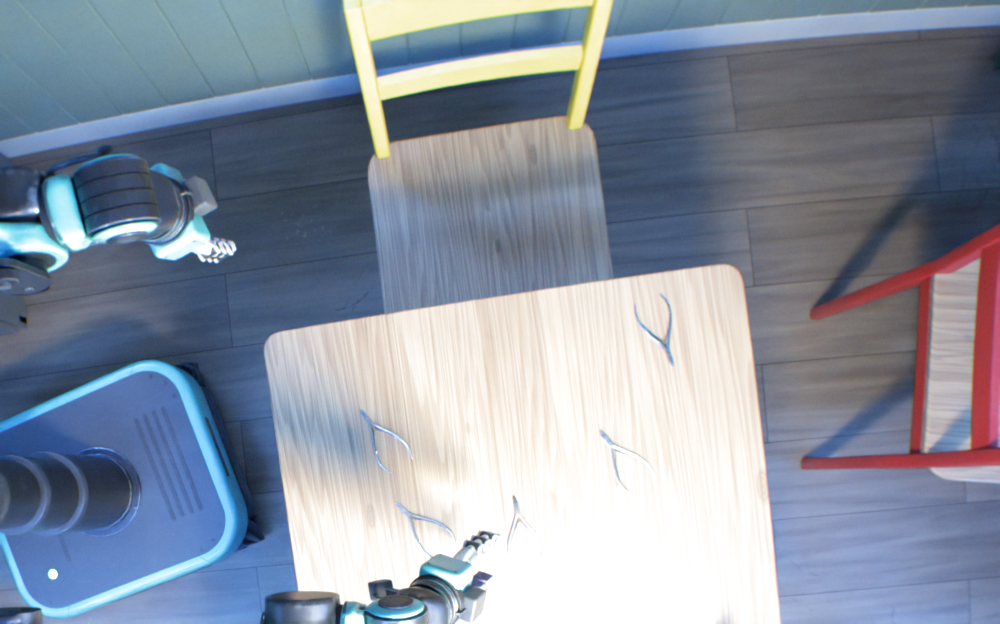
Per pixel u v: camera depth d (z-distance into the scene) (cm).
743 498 116.6
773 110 178.1
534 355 118.7
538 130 143.2
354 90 189.0
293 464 124.9
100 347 204.6
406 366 121.3
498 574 122.3
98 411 181.0
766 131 178.8
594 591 120.7
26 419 183.5
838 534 185.0
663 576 119.1
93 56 161.6
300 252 195.8
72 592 185.7
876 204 177.0
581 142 142.4
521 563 121.7
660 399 116.9
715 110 179.9
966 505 180.3
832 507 184.7
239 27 157.5
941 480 180.6
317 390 123.4
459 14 111.1
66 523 158.2
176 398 178.3
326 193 193.6
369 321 121.4
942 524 181.5
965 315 136.0
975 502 179.9
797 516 185.9
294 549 126.1
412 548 123.7
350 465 123.8
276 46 166.2
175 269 200.2
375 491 123.6
